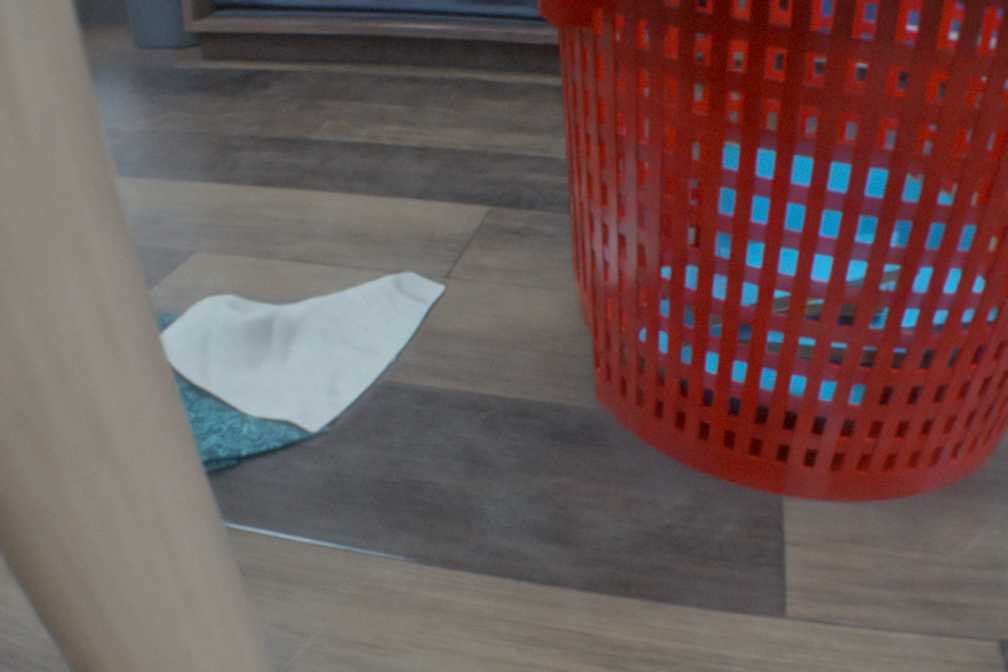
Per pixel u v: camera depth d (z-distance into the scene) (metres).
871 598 0.491
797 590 0.498
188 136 1.195
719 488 0.577
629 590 0.500
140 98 1.374
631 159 0.514
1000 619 0.473
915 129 0.414
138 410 0.113
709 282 0.511
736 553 0.525
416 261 0.859
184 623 0.132
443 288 0.805
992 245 0.930
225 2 1.558
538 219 0.951
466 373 0.691
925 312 0.475
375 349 0.711
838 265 0.467
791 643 0.464
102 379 0.107
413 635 0.468
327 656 0.454
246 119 1.260
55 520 0.111
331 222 0.937
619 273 0.571
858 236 0.712
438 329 0.748
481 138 1.184
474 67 1.519
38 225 0.094
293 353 0.691
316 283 0.817
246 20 1.526
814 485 0.560
